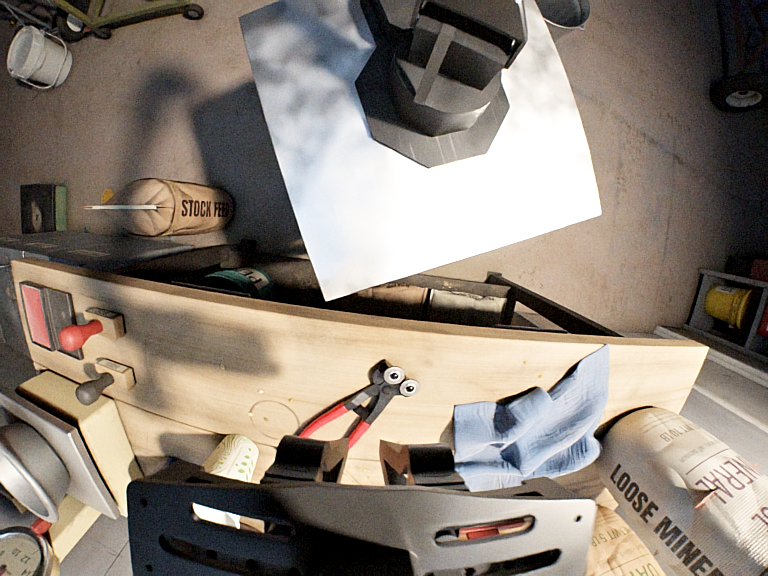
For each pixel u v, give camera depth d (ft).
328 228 1.159
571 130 1.072
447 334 0.910
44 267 0.808
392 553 0.167
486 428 0.932
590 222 3.756
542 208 1.157
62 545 0.563
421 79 0.790
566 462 0.974
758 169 3.462
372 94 1.009
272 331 0.885
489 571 0.199
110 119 3.134
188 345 0.893
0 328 1.793
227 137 3.365
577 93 3.284
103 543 0.935
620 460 0.853
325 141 1.076
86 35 2.658
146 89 3.080
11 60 1.929
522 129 1.074
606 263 3.916
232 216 3.542
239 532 0.168
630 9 2.814
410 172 1.115
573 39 3.056
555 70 1.002
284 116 1.044
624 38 2.984
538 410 0.878
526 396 0.933
